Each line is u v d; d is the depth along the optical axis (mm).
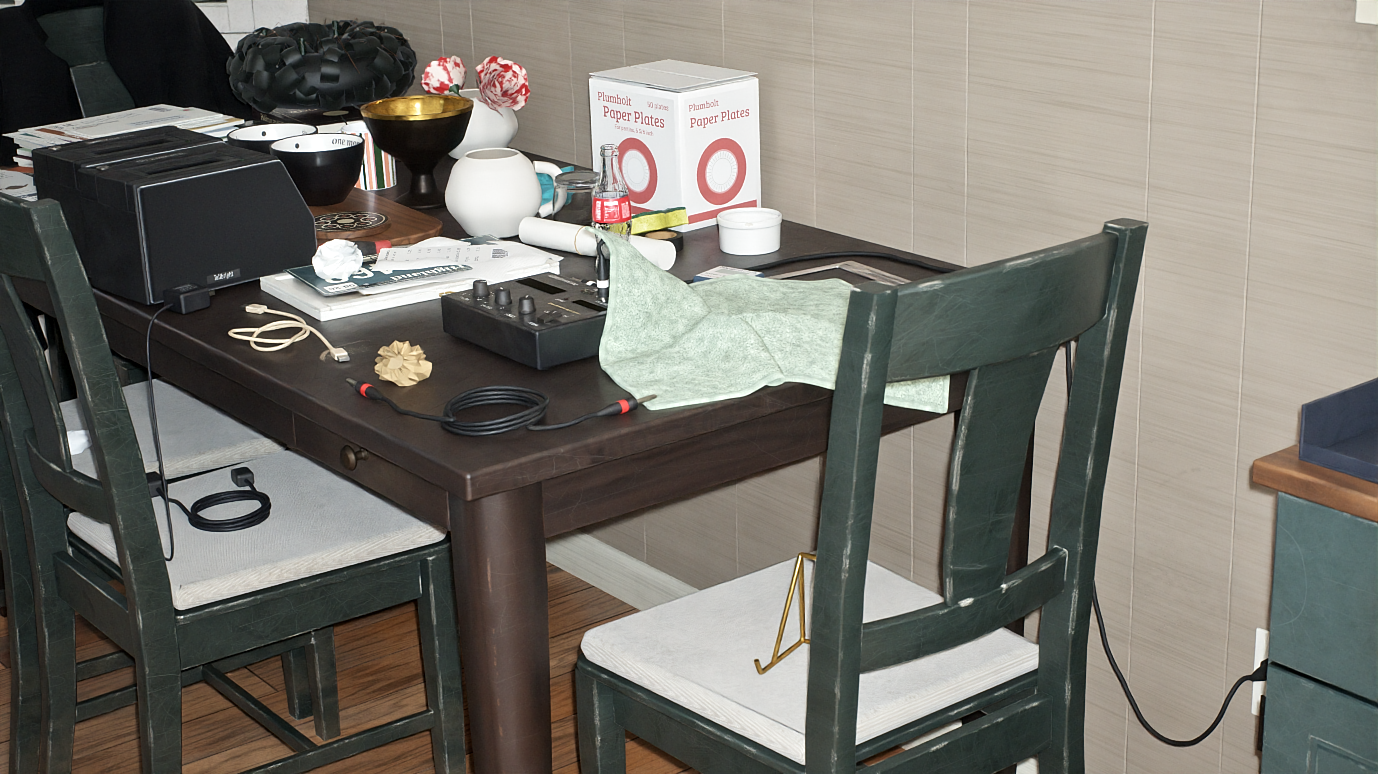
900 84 2793
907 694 2226
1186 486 2543
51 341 3911
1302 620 1947
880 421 1950
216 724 3227
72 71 3893
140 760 3124
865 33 2826
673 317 2454
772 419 2370
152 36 3948
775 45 2983
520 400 2250
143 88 3963
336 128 3587
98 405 2423
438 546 2746
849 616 2025
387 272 2730
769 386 2286
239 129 3329
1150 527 2606
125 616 2619
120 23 3929
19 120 3771
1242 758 2567
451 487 2085
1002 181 2680
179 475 3017
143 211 2617
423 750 3125
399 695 3302
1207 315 2458
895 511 2997
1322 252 2308
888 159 2845
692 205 2958
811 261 2784
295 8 4100
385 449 2183
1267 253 2369
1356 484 1870
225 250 2710
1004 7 2611
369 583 2724
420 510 2270
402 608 3622
